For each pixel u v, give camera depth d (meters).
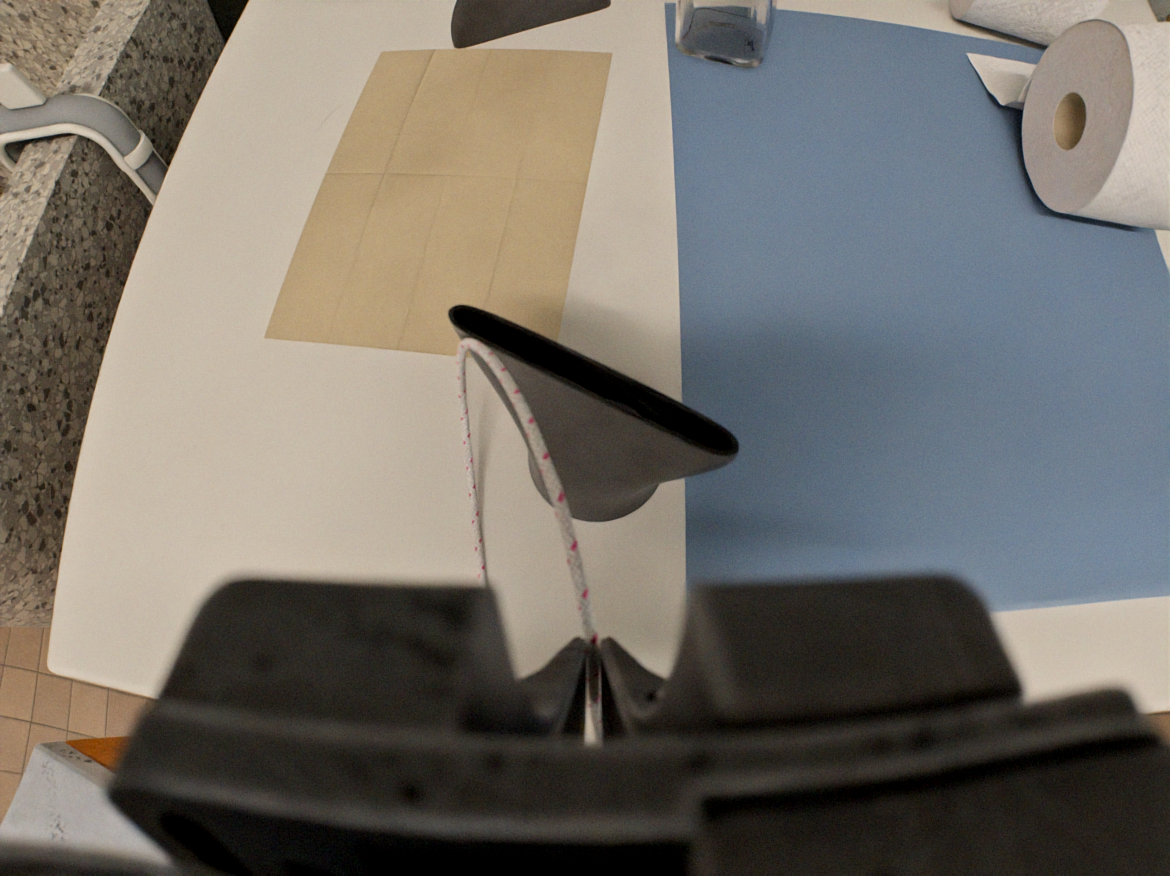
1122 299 0.259
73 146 0.322
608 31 0.324
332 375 0.268
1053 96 0.243
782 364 0.256
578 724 0.113
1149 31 0.197
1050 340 0.254
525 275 0.276
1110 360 0.248
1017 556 0.217
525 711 0.053
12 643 1.079
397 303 0.276
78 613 0.241
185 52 0.419
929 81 0.305
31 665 1.063
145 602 0.241
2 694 1.046
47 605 0.341
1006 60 0.311
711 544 0.236
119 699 1.039
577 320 0.269
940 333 0.258
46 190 0.310
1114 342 0.252
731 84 0.306
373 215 0.292
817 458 0.246
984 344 0.256
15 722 1.027
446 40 0.330
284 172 0.306
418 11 0.341
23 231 0.301
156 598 0.242
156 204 0.309
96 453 0.264
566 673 0.106
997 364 0.251
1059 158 0.246
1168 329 0.253
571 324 0.269
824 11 0.326
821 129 0.295
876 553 0.223
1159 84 0.193
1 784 0.990
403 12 0.342
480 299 0.274
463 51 0.324
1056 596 0.216
